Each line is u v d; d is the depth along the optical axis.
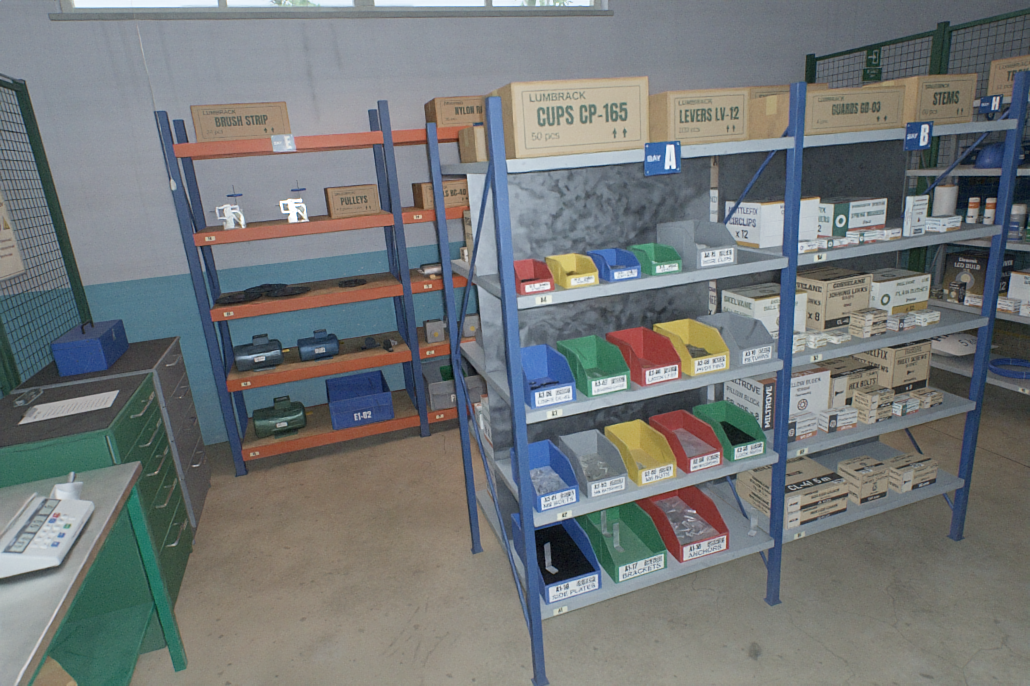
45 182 3.557
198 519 3.199
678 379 2.024
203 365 4.178
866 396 2.379
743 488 2.589
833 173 2.522
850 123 2.053
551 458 2.202
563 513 1.981
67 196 3.696
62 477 2.062
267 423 3.884
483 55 4.274
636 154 1.757
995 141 5.758
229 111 3.409
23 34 3.446
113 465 2.219
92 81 3.599
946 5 5.442
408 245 4.427
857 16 5.173
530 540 1.963
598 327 2.342
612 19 4.505
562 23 4.395
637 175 2.240
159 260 3.938
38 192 3.645
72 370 2.856
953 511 2.688
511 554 2.259
